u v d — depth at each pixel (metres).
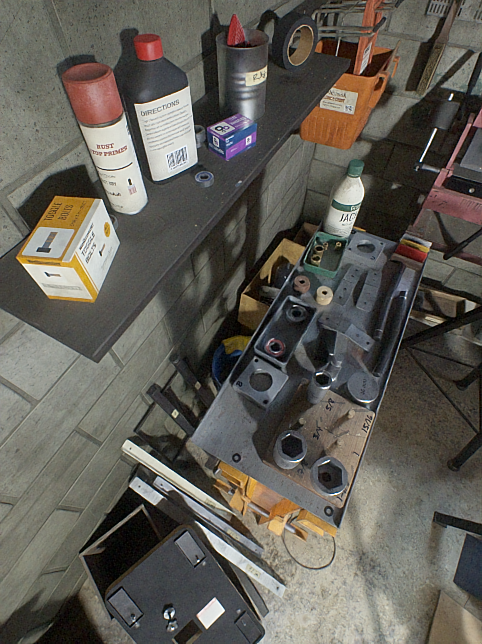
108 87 0.421
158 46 0.468
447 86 1.396
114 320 0.455
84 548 1.289
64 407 0.823
